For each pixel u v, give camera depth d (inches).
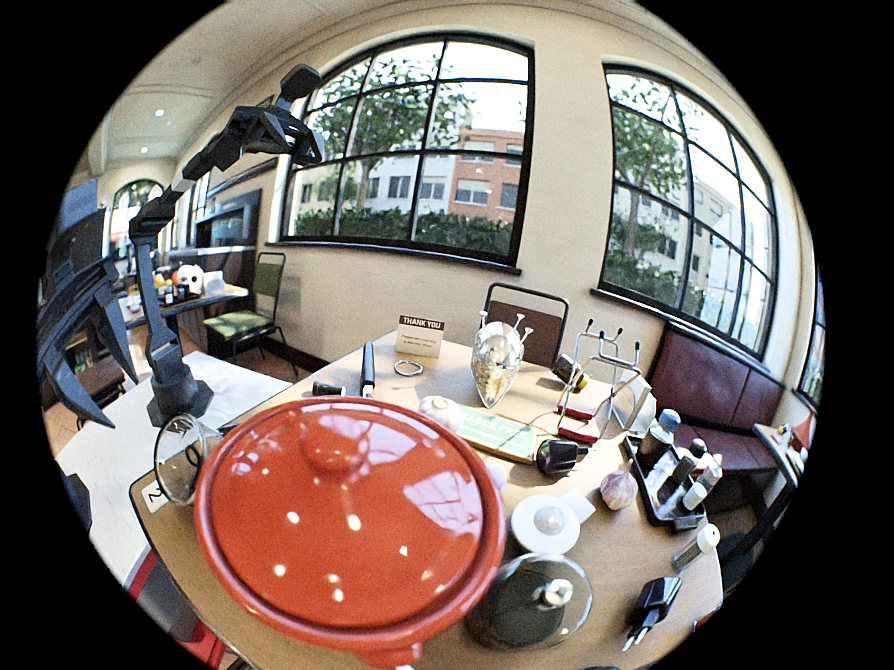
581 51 18.26
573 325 40.76
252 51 24.99
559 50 20.51
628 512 7.34
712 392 27.32
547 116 29.90
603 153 28.66
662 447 9.14
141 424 9.84
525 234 39.44
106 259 2.41
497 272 43.26
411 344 22.49
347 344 60.34
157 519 3.08
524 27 19.39
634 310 35.33
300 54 37.06
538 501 7.59
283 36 24.09
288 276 62.04
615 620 2.30
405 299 51.26
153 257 65.33
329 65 38.69
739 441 20.51
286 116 7.70
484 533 4.76
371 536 3.66
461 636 3.30
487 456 11.63
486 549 4.09
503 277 43.13
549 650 2.14
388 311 53.48
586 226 34.88
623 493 7.35
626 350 37.74
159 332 11.98
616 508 7.29
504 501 8.93
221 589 2.52
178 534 3.29
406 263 48.91
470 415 14.21
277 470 4.45
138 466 6.65
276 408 7.37
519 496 9.19
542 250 39.19
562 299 34.98
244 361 64.94
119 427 7.63
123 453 6.24
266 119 5.79
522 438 12.55
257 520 3.28
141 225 7.40
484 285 44.80
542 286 41.03
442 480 5.61
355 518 3.88
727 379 25.19
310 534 3.34
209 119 60.47
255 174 56.57
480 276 44.58
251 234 60.80
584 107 26.00
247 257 62.36
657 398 33.74
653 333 34.61
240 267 60.94
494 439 12.33
